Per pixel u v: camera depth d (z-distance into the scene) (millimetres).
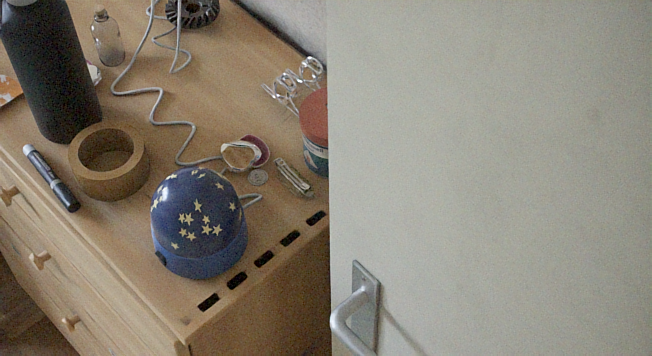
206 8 1392
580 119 538
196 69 1351
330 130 811
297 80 1325
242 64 1355
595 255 602
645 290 582
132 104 1313
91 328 1589
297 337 1367
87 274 1291
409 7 611
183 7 1397
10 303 2156
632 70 484
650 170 516
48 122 1232
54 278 1580
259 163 1239
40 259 1449
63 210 1205
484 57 577
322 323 1406
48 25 1108
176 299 1121
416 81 655
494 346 793
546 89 547
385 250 861
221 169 1239
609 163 540
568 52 515
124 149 1258
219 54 1369
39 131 1287
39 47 1120
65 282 1505
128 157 1255
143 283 1135
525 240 659
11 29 1104
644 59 474
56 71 1158
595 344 664
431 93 648
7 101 1310
